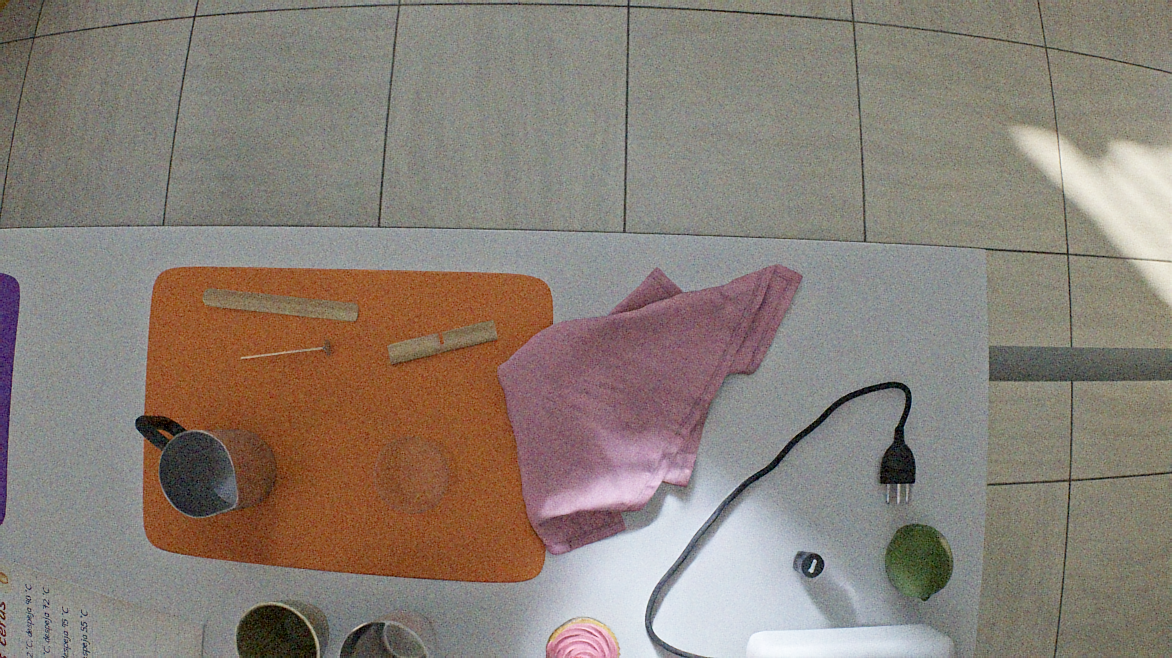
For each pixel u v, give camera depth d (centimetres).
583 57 165.1
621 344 78.7
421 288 80.8
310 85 164.5
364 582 77.8
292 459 78.9
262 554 77.8
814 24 166.2
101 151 163.1
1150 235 161.6
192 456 74.8
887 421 79.6
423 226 161.1
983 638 151.9
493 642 77.2
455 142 163.1
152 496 78.4
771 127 163.6
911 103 164.4
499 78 164.6
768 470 78.5
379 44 165.4
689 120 163.7
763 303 80.8
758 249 81.5
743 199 161.9
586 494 77.2
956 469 79.1
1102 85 165.5
